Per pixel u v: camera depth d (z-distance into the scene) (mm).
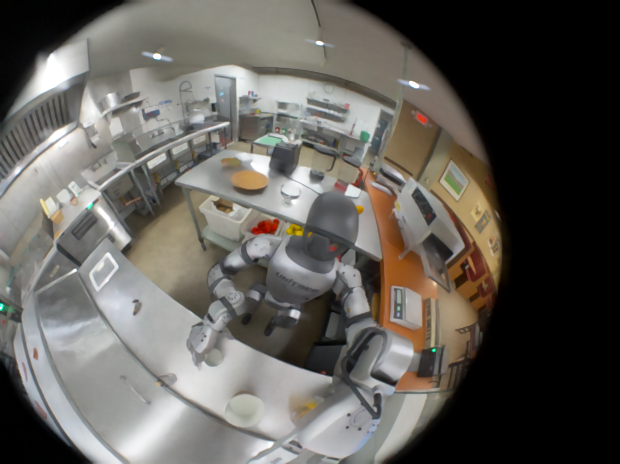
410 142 1120
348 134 3216
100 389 189
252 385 336
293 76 2815
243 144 4121
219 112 3882
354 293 290
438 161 800
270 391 319
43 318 227
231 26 408
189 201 1219
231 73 2403
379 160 712
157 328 442
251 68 2775
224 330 380
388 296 486
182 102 2007
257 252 430
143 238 1886
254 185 959
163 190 2600
